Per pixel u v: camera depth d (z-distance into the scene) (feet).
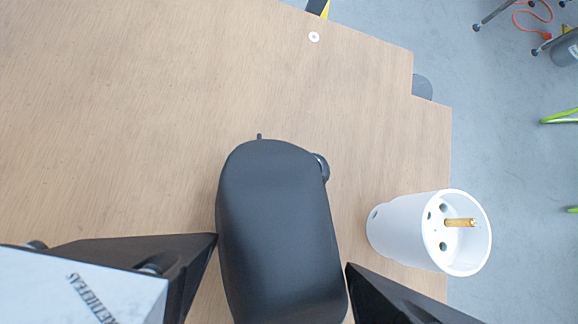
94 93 0.511
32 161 0.464
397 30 4.564
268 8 0.649
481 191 4.356
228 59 0.596
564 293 4.391
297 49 0.647
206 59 0.582
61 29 0.518
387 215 0.525
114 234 0.474
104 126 0.504
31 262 0.179
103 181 0.486
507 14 5.428
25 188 0.454
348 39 0.693
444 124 0.722
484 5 5.294
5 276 0.165
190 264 0.255
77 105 0.499
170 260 0.261
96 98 0.510
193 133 0.544
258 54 0.617
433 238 0.488
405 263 0.511
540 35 5.577
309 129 0.614
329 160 0.612
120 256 0.229
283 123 0.600
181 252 0.277
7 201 0.444
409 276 0.607
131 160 0.505
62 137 0.483
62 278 0.173
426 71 4.554
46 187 0.462
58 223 0.456
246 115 0.581
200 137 0.546
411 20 4.696
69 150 0.481
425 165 0.679
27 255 0.184
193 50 0.579
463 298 3.881
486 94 4.822
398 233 0.483
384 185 0.637
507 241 4.294
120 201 0.487
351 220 0.597
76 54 0.516
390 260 0.603
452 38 4.876
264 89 0.604
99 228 0.470
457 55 4.824
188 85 0.561
